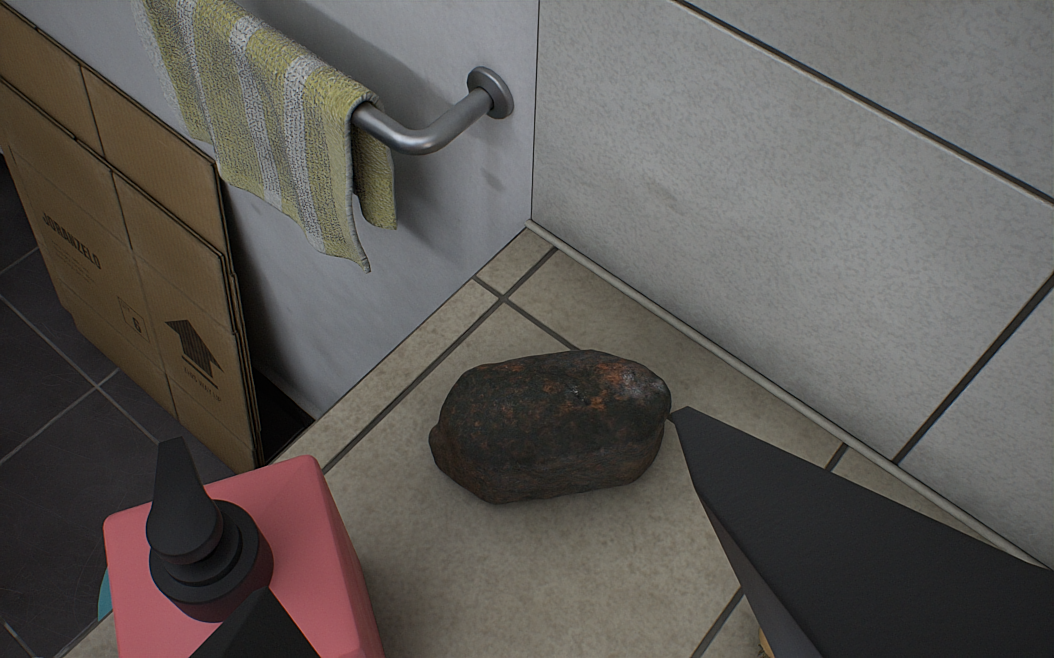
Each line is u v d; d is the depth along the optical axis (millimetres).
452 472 463
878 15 319
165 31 581
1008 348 379
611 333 526
